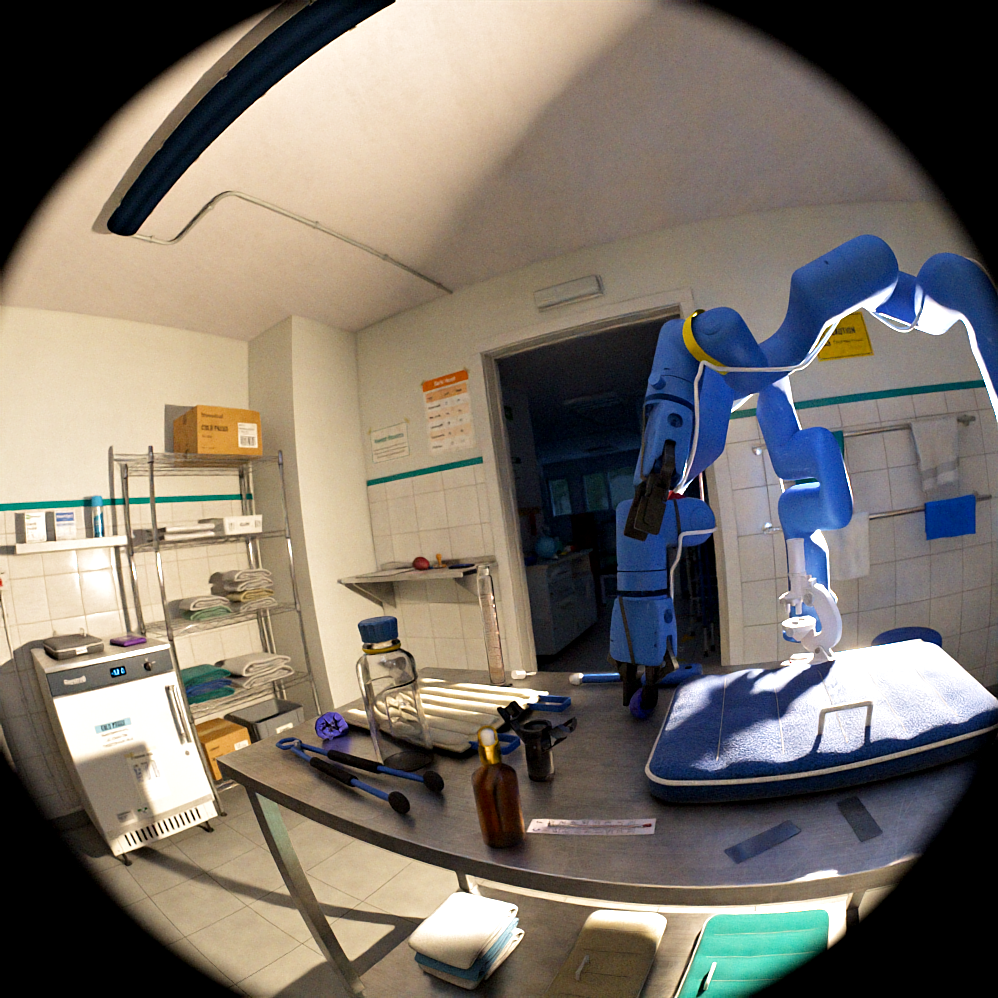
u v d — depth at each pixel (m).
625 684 0.710
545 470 13.263
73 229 1.071
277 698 2.484
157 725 1.414
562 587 4.170
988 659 1.294
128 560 1.907
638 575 0.686
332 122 1.119
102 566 1.768
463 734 0.685
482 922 0.780
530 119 1.251
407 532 2.790
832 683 0.523
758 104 1.047
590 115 1.231
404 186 1.568
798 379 1.802
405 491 2.785
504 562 2.502
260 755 0.656
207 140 0.929
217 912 1.003
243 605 2.199
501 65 0.977
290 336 2.492
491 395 2.540
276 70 0.754
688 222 1.961
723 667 0.825
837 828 0.294
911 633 1.333
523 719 0.763
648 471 0.587
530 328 2.378
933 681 0.403
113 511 1.858
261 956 0.837
